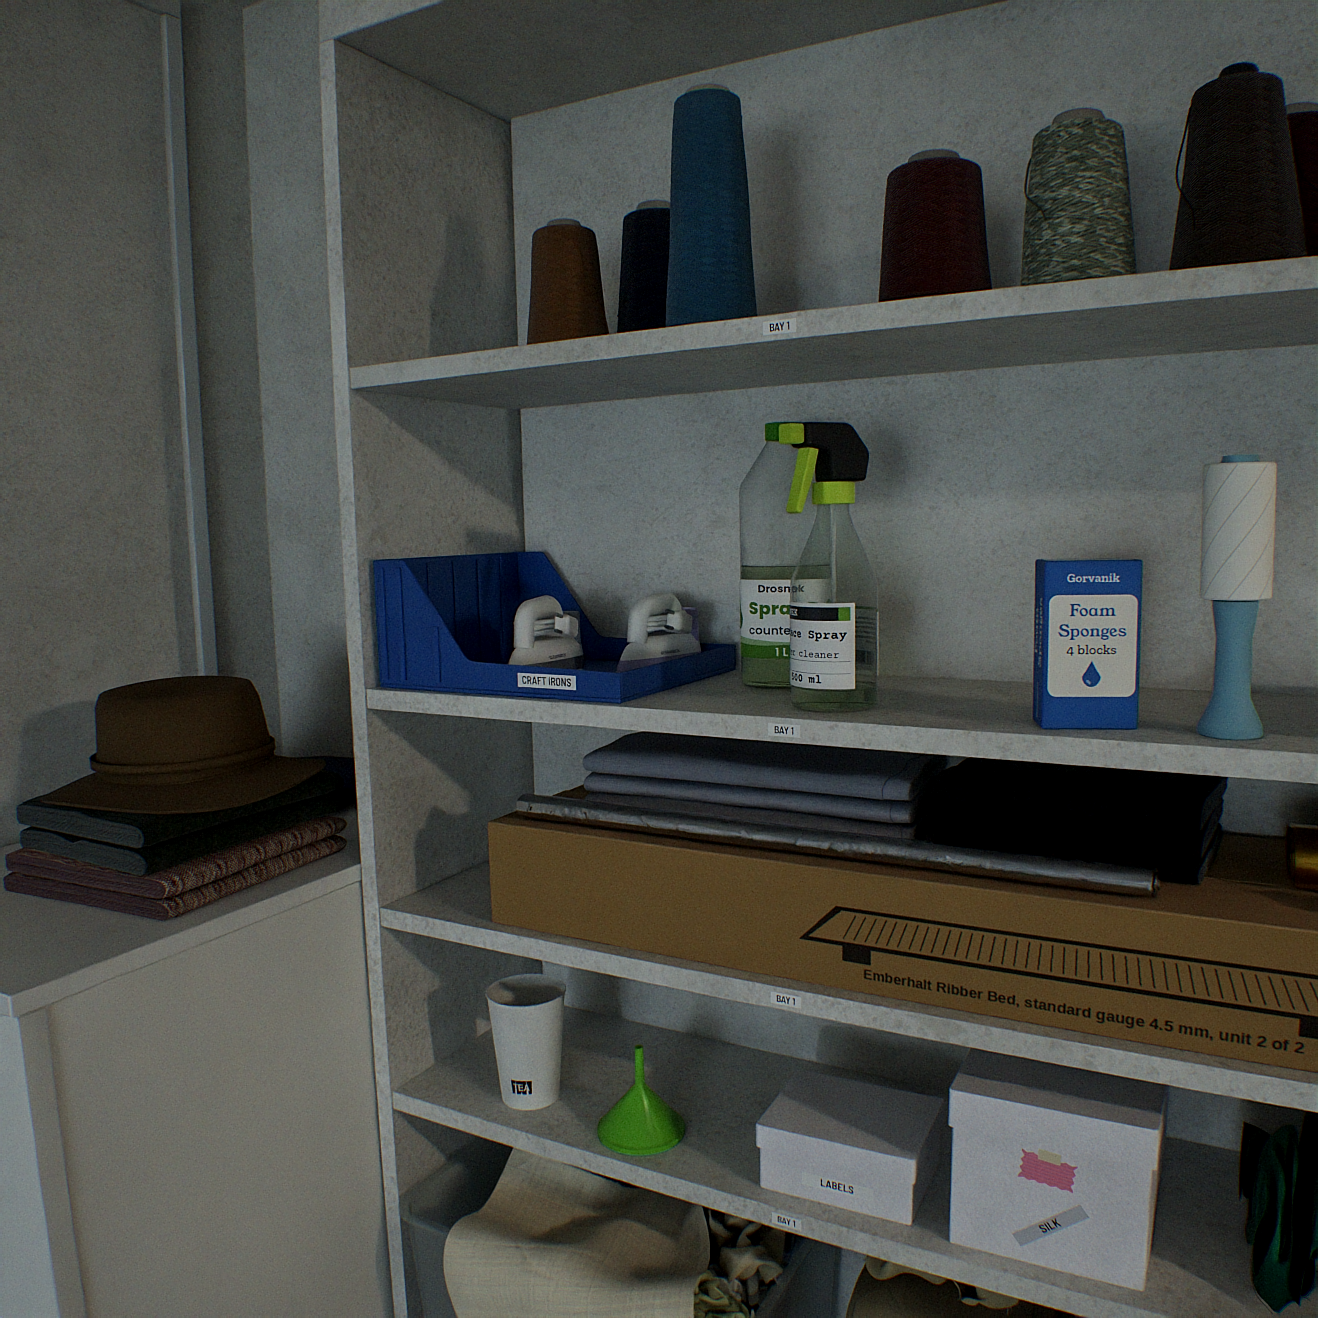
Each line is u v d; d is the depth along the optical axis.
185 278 1.509
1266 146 0.766
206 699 1.147
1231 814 1.053
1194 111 0.798
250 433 1.639
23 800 1.352
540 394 1.254
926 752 0.900
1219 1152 1.083
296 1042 1.163
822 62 1.157
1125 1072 0.851
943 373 1.137
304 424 1.616
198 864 1.100
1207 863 0.908
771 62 1.185
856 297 1.172
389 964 1.248
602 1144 1.139
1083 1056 0.866
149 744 1.128
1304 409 0.981
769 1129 1.040
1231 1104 1.082
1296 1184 0.873
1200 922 0.828
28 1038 0.896
